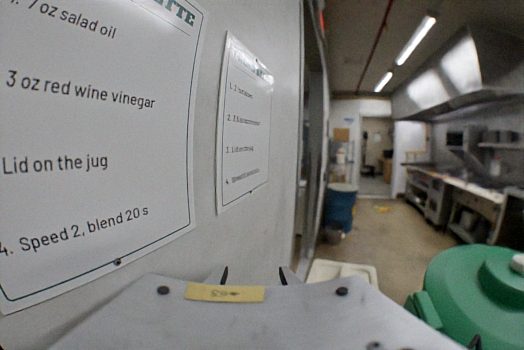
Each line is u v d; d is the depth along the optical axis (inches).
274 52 12.88
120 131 3.07
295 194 22.33
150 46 3.56
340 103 166.35
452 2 31.69
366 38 70.05
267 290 2.67
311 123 72.34
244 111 8.71
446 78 58.41
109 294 2.11
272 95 12.51
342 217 92.67
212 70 6.33
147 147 3.80
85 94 2.21
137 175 3.49
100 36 2.26
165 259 4.08
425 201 103.02
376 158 263.09
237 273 8.22
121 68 2.92
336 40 76.36
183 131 5.02
